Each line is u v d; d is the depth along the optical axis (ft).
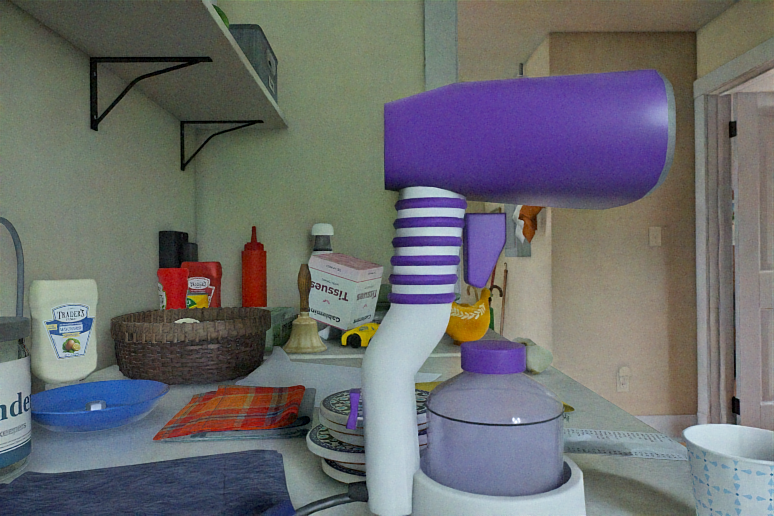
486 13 9.554
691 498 1.207
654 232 10.388
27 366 1.418
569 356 10.379
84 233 3.361
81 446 1.594
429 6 5.420
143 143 4.225
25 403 1.405
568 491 0.950
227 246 5.446
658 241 10.389
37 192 2.900
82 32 3.071
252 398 1.962
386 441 1.020
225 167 5.446
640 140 0.887
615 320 10.393
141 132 4.191
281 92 5.455
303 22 5.459
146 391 2.031
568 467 1.068
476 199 1.081
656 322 10.405
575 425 1.742
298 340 3.187
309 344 3.181
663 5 9.325
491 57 11.647
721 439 1.075
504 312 14.302
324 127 5.462
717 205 10.094
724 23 9.580
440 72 5.421
